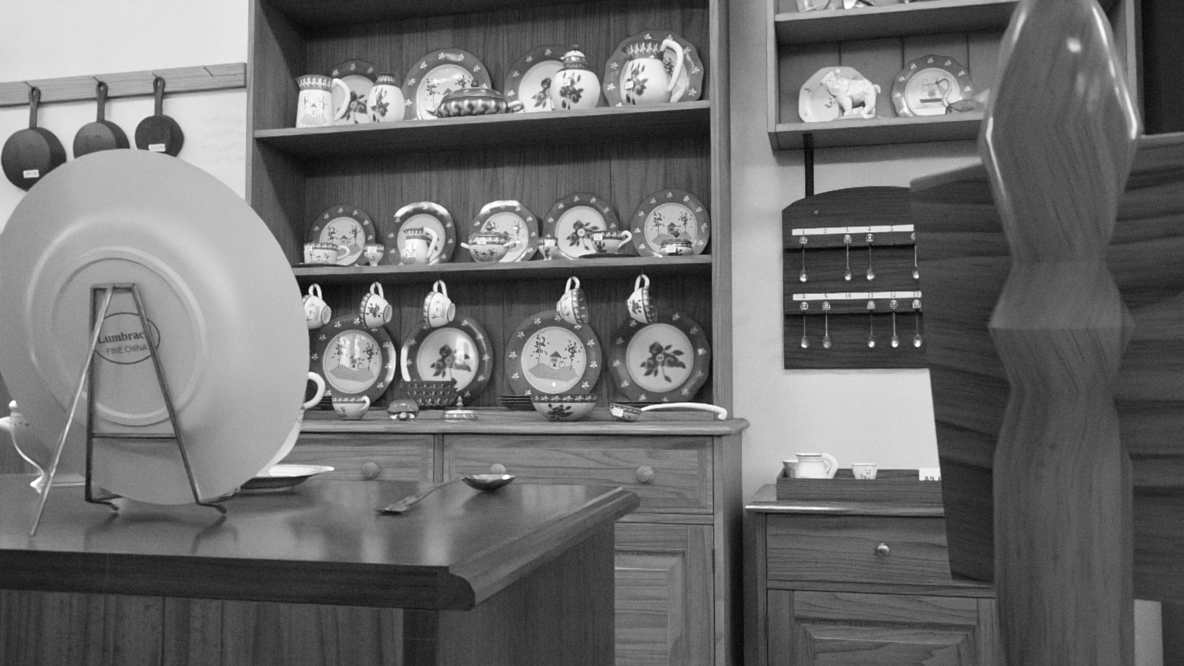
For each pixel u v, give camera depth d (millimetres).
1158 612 2270
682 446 2057
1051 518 256
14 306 727
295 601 530
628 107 2316
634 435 2085
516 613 639
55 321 704
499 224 2630
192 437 705
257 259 679
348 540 600
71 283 696
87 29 3000
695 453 2048
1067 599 256
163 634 550
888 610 2019
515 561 580
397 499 825
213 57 2898
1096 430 256
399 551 559
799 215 2485
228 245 679
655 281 2537
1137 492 272
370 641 521
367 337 2697
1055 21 253
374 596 520
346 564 525
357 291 2721
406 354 2652
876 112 2457
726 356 2342
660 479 2061
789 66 2510
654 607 2057
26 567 569
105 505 787
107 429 714
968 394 295
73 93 2975
